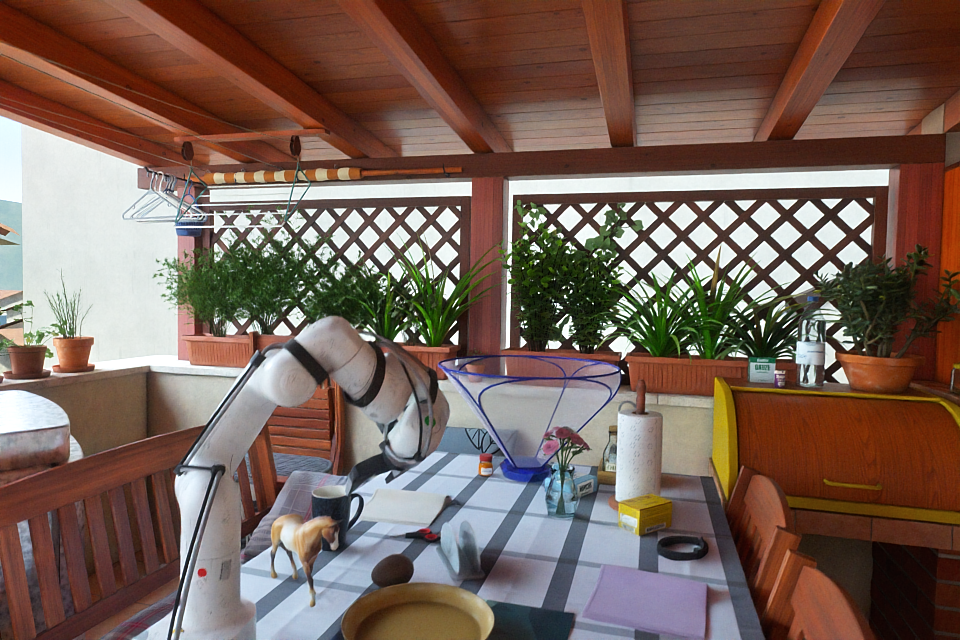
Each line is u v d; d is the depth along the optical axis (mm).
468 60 2202
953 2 1721
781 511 1286
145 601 2616
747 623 1049
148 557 1684
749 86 2318
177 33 1839
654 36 1977
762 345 2444
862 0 1521
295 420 2854
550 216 2811
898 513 1781
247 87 2223
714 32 1937
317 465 2576
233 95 2620
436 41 2072
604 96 2169
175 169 3289
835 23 1631
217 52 1965
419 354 2782
